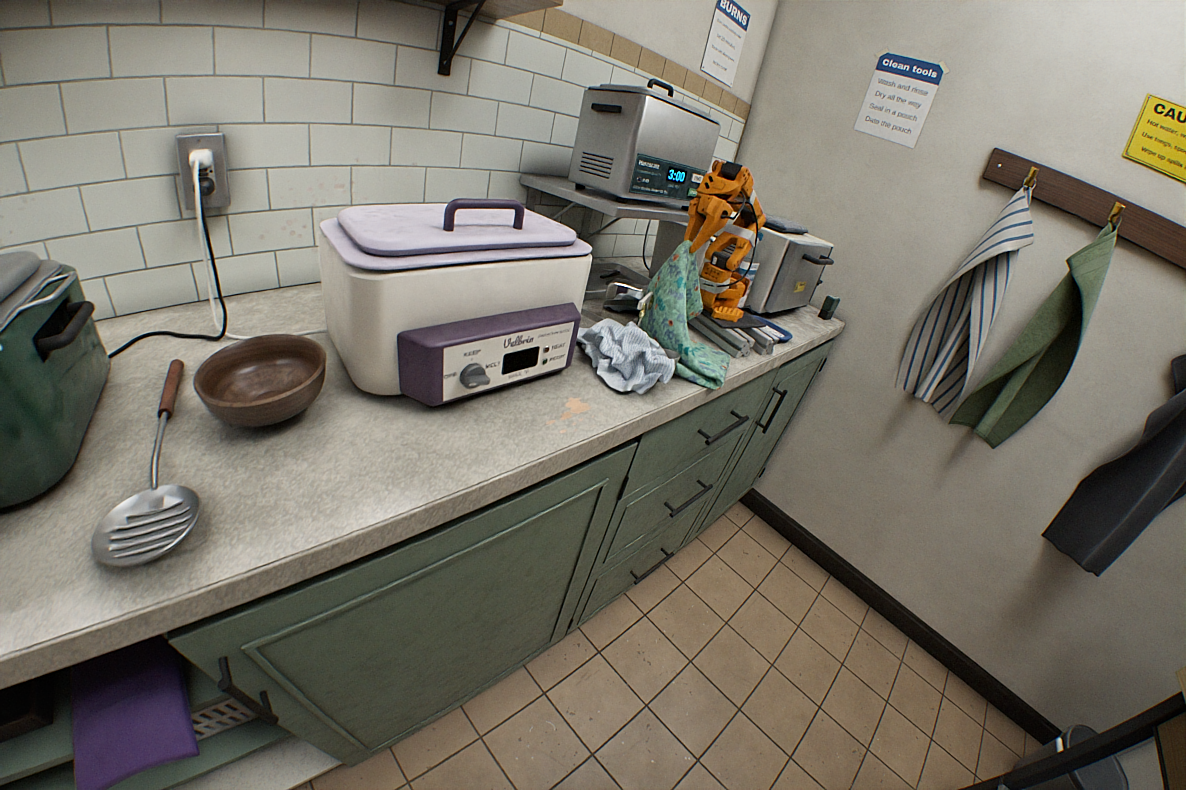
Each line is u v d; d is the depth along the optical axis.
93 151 0.355
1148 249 0.539
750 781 0.794
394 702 0.564
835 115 1.066
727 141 1.282
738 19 1.003
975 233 0.870
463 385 0.463
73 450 0.257
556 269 0.534
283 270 0.656
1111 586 0.683
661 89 0.988
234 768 0.528
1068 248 0.696
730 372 0.723
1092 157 0.593
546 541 0.584
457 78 0.672
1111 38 0.465
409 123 0.667
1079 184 0.628
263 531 0.292
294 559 0.283
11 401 0.188
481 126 0.760
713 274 0.765
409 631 0.471
